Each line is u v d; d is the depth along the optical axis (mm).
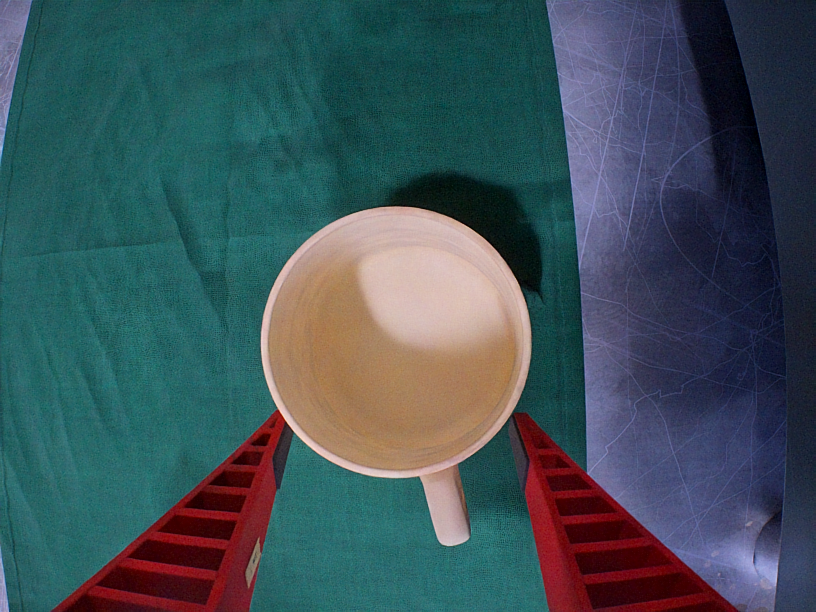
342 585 224
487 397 218
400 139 239
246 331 237
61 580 236
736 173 225
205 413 236
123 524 235
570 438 222
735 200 224
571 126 234
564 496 132
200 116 248
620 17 236
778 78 134
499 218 232
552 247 229
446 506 161
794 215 136
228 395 236
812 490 126
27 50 266
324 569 225
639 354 223
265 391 234
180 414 237
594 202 230
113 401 241
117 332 243
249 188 243
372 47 244
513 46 238
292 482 230
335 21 247
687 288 223
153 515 234
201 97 249
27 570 238
